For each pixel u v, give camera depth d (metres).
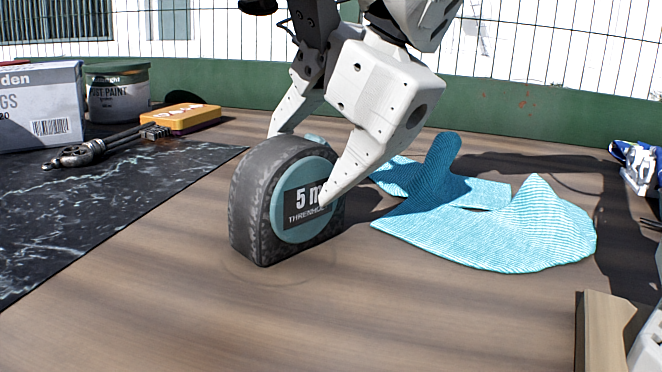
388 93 0.175
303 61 0.196
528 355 0.164
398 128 0.181
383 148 0.187
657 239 0.270
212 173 0.361
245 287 0.206
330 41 0.183
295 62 0.203
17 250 0.215
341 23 0.198
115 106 0.513
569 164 0.444
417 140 0.507
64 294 0.185
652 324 0.134
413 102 0.174
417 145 0.484
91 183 0.321
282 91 0.619
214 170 0.369
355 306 0.196
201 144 0.442
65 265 0.207
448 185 0.348
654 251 0.252
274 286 0.208
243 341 0.168
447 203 0.315
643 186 0.358
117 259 0.220
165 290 0.198
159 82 0.669
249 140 0.470
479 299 0.203
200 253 0.234
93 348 0.154
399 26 0.174
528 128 0.545
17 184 0.308
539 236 0.258
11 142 0.382
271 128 0.248
